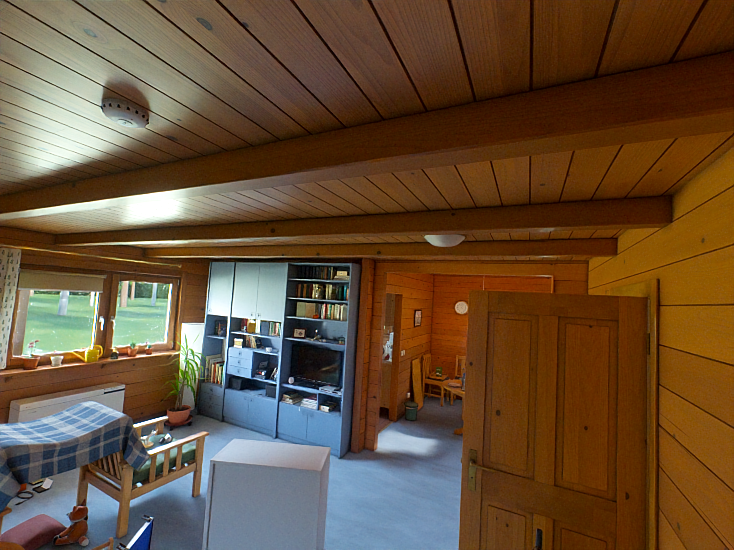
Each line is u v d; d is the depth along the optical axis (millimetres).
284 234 2284
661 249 1484
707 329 1085
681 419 1247
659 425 1451
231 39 674
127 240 3105
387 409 5763
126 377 4426
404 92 811
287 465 2219
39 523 2454
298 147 1063
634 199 1443
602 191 1398
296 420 4229
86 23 656
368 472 3643
